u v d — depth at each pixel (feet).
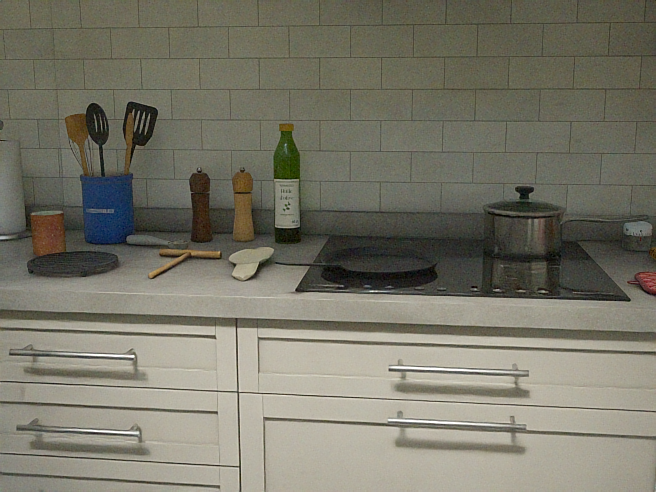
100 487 5.117
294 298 4.614
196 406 4.895
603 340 4.505
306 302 4.609
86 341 4.930
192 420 4.945
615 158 6.190
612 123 6.142
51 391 4.998
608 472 4.679
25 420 5.090
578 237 6.300
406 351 4.687
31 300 4.821
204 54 6.427
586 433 4.649
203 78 6.466
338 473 4.893
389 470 4.847
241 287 4.861
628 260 5.595
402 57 6.240
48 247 5.618
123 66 6.528
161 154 6.633
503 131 6.255
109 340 4.909
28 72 6.654
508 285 4.821
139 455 5.009
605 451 4.656
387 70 6.274
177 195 6.685
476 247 5.952
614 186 6.232
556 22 6.050
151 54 6.480
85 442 5.038
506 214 5.549
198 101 6.508
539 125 6.212
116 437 5.033
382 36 6.228
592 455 4.670
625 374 4.553
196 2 6.355
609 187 6.238
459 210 6.417
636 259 5.626
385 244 6.070
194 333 4.803
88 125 6.010
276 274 5.195
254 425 4.871
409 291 4.684
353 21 6.233
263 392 4.822
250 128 6.498
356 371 4.750
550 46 6.089
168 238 6.425
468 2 6.101
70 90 6.623
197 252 5.669
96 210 6.127
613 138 6.163
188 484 5.035
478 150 6.307
